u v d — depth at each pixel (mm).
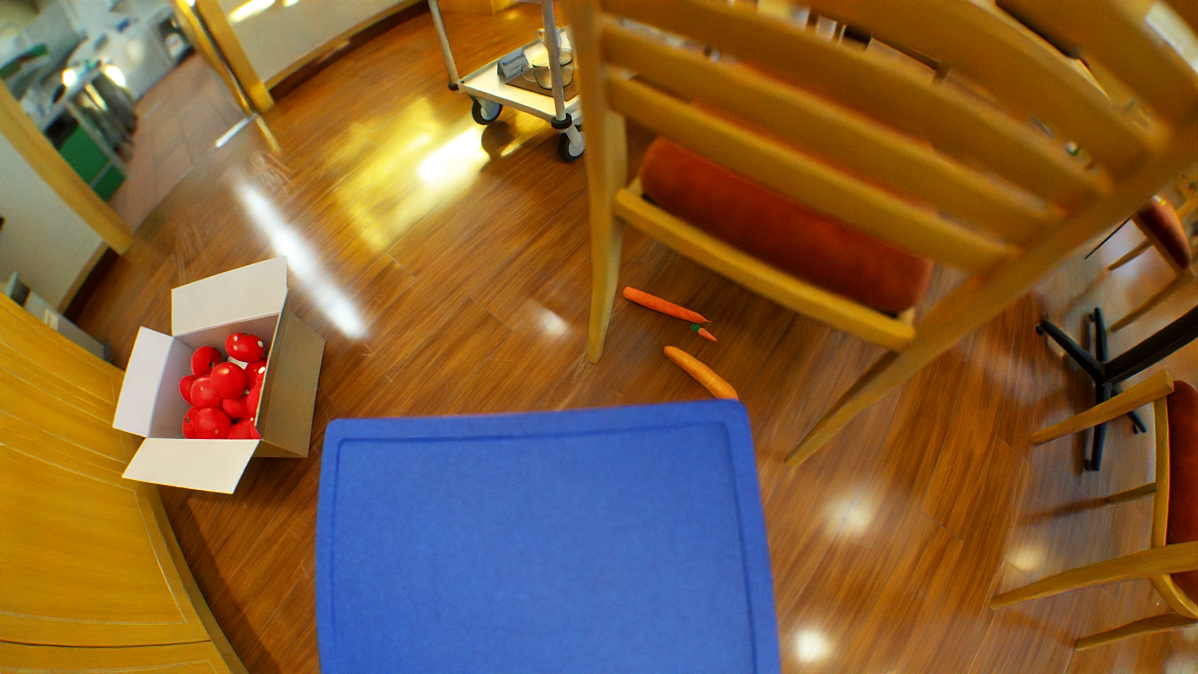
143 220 1203
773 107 262
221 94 1795
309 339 803
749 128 474
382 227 1036
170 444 571
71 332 640
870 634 594
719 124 314
